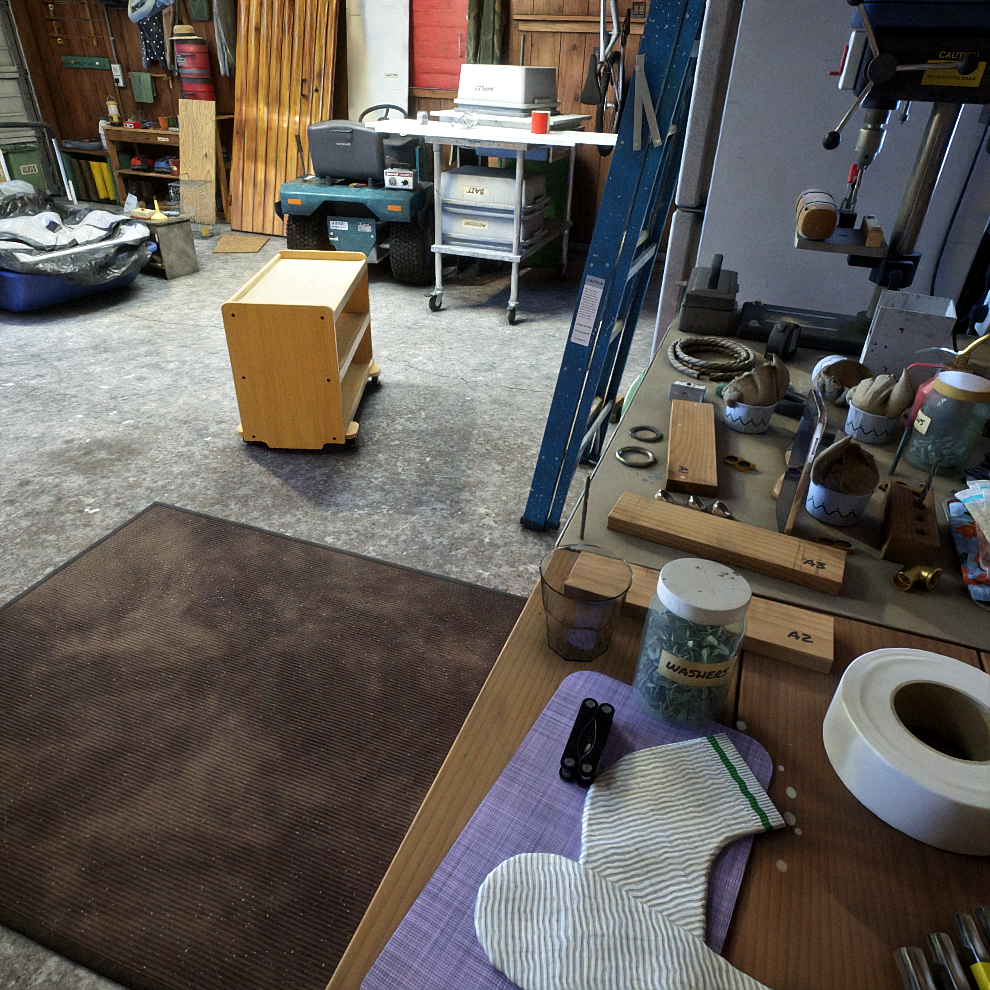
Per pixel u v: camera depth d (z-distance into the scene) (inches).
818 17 56.63
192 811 59.86
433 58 221.13
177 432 117.82
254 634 77.96
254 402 107.29
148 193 267.75
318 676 73.09
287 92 226.02
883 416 40.53
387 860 56.80
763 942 17.92
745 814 20.58
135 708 68.85
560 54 208.09
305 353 103.10
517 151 151.29
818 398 30.48
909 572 29.86
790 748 23.01
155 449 112.72
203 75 239.22
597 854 19.37
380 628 79.40
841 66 48.24
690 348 53.31
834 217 49.99
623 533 33.05
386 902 18.46
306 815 59.89
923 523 32.00
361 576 87.07
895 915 18.60
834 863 19.75
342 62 231.39
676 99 68.46
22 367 138.64
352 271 120.12
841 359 45.04
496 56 209.44
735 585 22.09
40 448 111.81
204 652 75.43
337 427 109.57
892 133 58.63
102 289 174.62
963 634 27.91
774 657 26.36
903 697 23.06
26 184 185.98
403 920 17.99
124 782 61.98
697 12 64.81
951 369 40.47
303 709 69.40
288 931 52.02
